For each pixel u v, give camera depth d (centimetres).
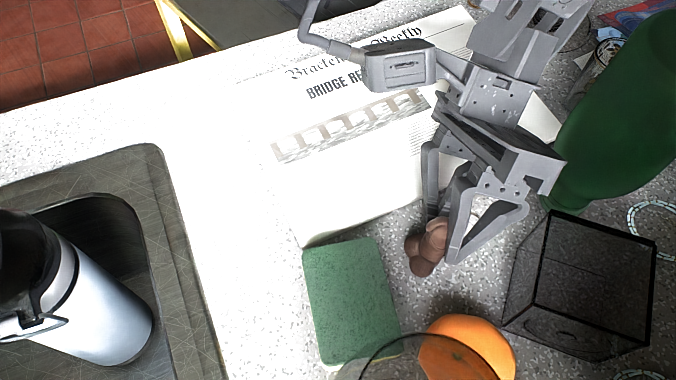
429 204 43.0
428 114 51.0
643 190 47.7
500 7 34.6
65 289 39.1
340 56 33.7
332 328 38.4
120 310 48.4
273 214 46.5
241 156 49.6
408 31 56.5
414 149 49.0
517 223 46.1
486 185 34.6
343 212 45.7
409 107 51.4
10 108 165.5
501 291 43.0
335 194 46.6
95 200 48.2
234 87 52.7
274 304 42.5
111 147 50.1
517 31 33.5
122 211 49.3
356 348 37.7
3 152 49.8
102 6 187.9
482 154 34.9
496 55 34.7
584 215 46.4
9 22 183.9
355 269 40.6
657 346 40.9
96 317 44.5
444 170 47.8
